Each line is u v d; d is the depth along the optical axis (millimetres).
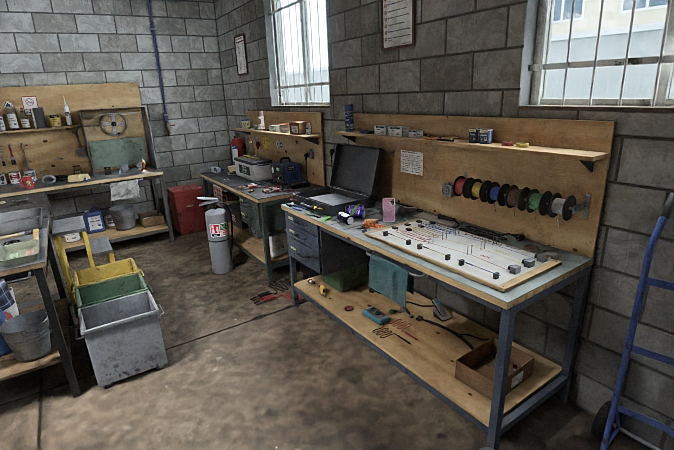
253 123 4772
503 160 2144
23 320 2347
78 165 4568
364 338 2489
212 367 2556
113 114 4734
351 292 3024
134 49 4728
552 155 1768
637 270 1732
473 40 2166
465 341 2347
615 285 1822
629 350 1595
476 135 2144
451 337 2418
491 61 2105
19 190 3930
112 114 4729
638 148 1634
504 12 1987
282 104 4337
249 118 4840
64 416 2180
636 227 1702
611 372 1915
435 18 2340
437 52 2383
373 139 3004
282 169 3818
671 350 1679
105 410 2218
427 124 2535
